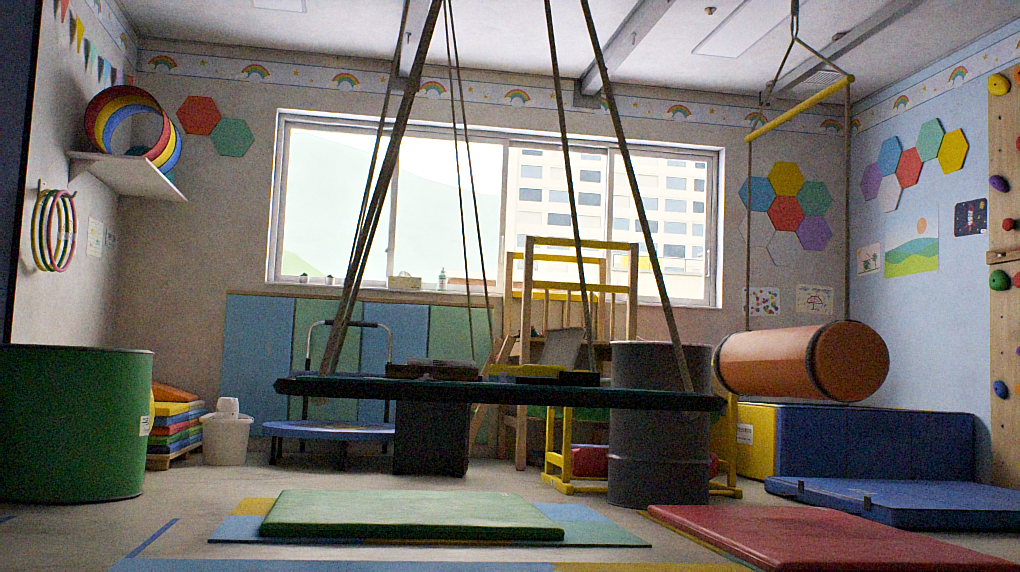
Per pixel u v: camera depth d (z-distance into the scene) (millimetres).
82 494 3467
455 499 3614
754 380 3344
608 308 6415
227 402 5122
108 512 3300
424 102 6321
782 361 3082
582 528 3333
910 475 5180
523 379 1626
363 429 5344
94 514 3244
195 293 5953
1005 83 5076
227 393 5893
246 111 6110
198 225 5993
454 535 3001
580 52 5982
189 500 3678
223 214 6026
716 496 4568
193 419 5410
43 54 4307
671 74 6331
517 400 1415
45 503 3419
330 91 6217
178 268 5948
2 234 4004
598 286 5598
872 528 3321
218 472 4692
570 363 1814
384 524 2973
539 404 1424
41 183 4347
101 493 3517
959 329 5483
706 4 5147
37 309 4427
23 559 2470
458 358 6167
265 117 6128
